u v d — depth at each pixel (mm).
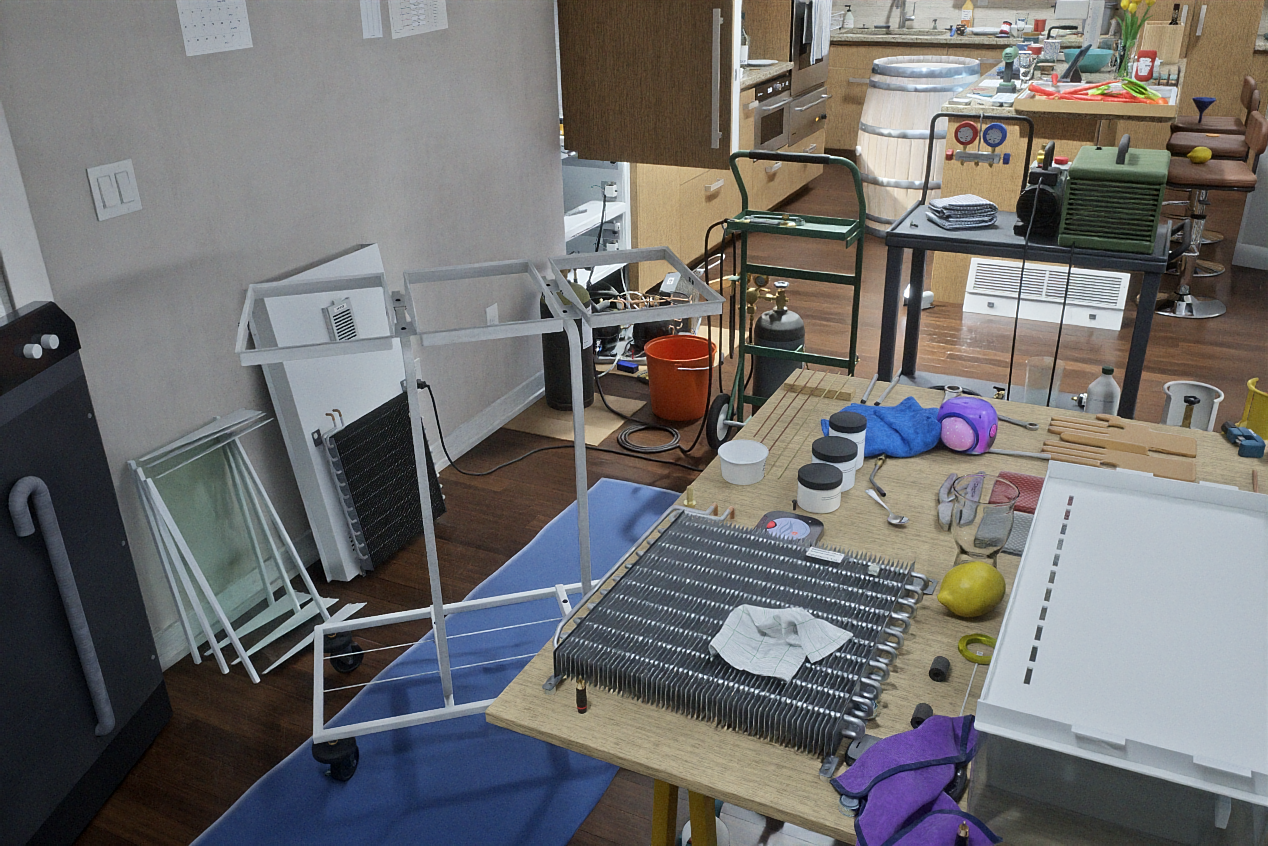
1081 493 1426
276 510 2985
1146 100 4372
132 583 2319
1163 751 953
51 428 2040
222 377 2722
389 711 2520
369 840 2164
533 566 3078
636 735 1266
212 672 2671
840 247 6015
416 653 2720
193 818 2231
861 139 6061
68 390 2084
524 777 2315
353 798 2270
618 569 1594
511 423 3967
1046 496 1422
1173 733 1003
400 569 3083
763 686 1273
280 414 2854
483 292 3737
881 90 5855
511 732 2445
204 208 2578
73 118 2231
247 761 2381
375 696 2571
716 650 1309
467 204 3559
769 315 3692
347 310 2965
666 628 1388
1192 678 1074
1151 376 4244
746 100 5788
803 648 1305
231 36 2562
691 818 1359
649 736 1264
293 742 2434
